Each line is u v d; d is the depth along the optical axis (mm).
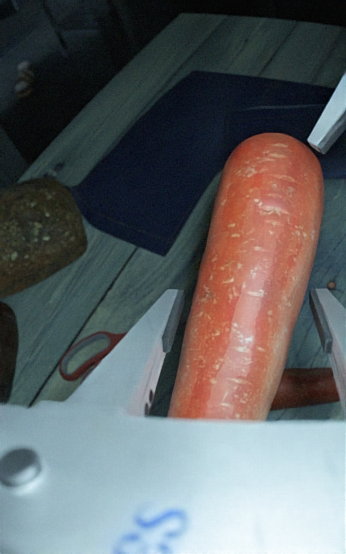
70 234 494
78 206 543
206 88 655
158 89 691
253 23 747
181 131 610
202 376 118
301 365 391
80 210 544
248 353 116
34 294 518
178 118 628
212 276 129
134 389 87
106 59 2425
